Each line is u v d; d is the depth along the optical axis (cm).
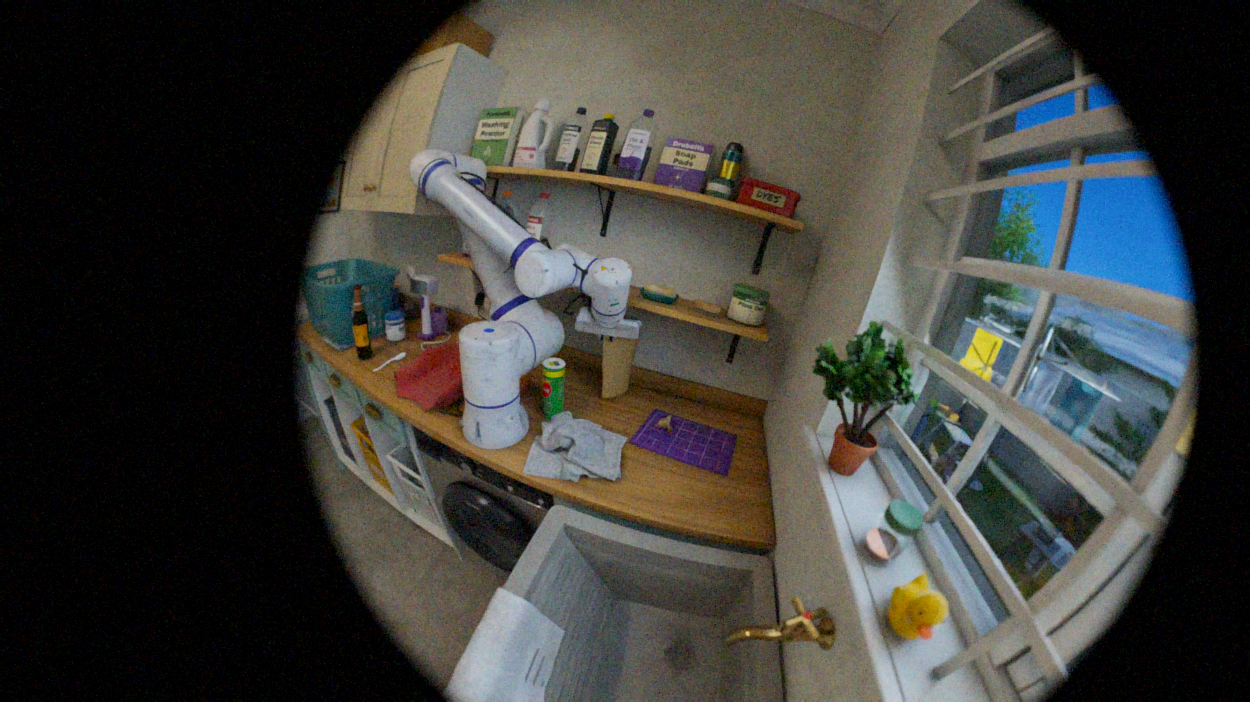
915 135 44.8
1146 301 10.7
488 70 60.3
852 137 87.3
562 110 80.0
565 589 47.9
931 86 39.5
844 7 64.4
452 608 64.3
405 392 58.2
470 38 49.3
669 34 71.5
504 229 52.4
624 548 55.8
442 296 102.3
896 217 49.6
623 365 102.2
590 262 68.5
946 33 32.2
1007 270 27.3
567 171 71.9
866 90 80.0
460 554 84.0
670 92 80.9
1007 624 14.9
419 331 89.2
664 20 68.7
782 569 57.1
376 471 74.4
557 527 52.0
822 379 69.6
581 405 91.7
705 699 44.8
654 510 64.3
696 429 100.3
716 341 112.7
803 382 83.1
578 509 64.0
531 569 40.9
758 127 86.6
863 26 68.9
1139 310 11.3
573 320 108.9
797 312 109.4
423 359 67.7
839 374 46.8
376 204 57.3
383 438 68.8
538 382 94.0
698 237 99.9
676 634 60.0
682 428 98.4
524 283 53.6
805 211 97.1
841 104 82.8
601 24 66.9
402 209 60.3
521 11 57.4
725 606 64.8
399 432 58.2
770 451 96.7
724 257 102.5
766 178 93.1
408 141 51.9
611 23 67.2
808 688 29.7
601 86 78.0
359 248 87.1
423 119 50.1
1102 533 10.9
